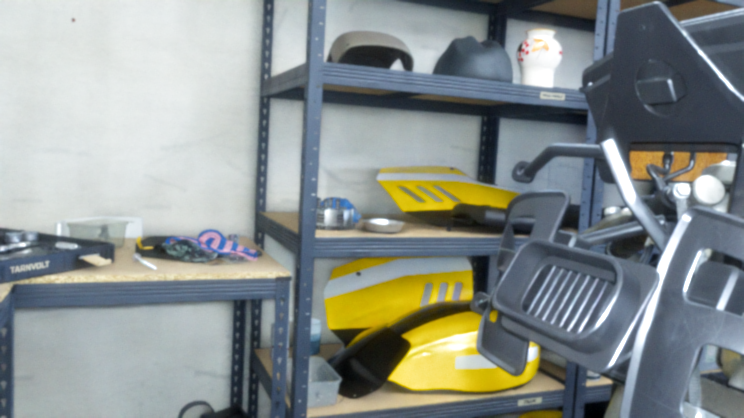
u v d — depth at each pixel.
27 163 1.837
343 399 1.737
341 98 2.157
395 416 1.697
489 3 2.328
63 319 1.918
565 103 1.798
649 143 0.545
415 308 2.255
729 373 0.665
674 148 0.523
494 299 0.507
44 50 1.823
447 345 1.816
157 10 1.926
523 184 2.499
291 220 1.887
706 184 0.649
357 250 1.604
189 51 1.974
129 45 1.907
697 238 0.404
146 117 1.946
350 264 2.243
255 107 2.069
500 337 0.559
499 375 1.832
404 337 1.859
